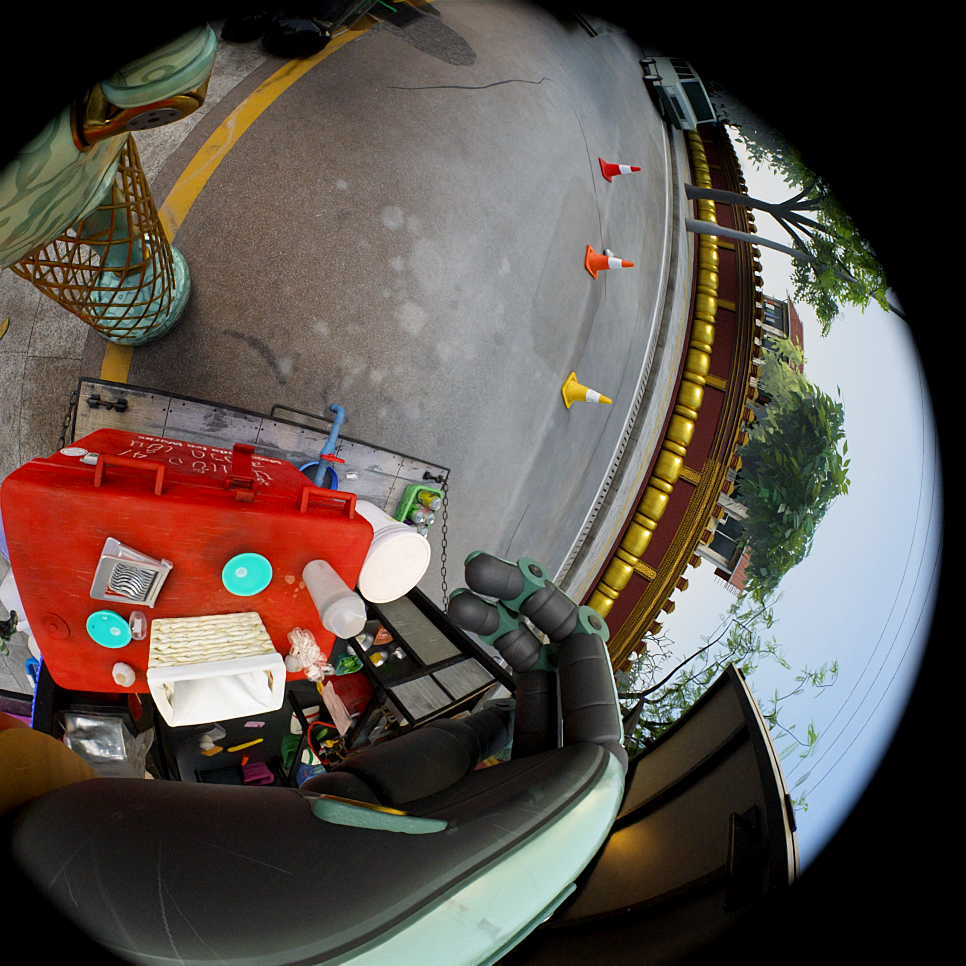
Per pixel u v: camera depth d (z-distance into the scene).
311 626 0.636
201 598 0.445
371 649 1.358
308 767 1.557
